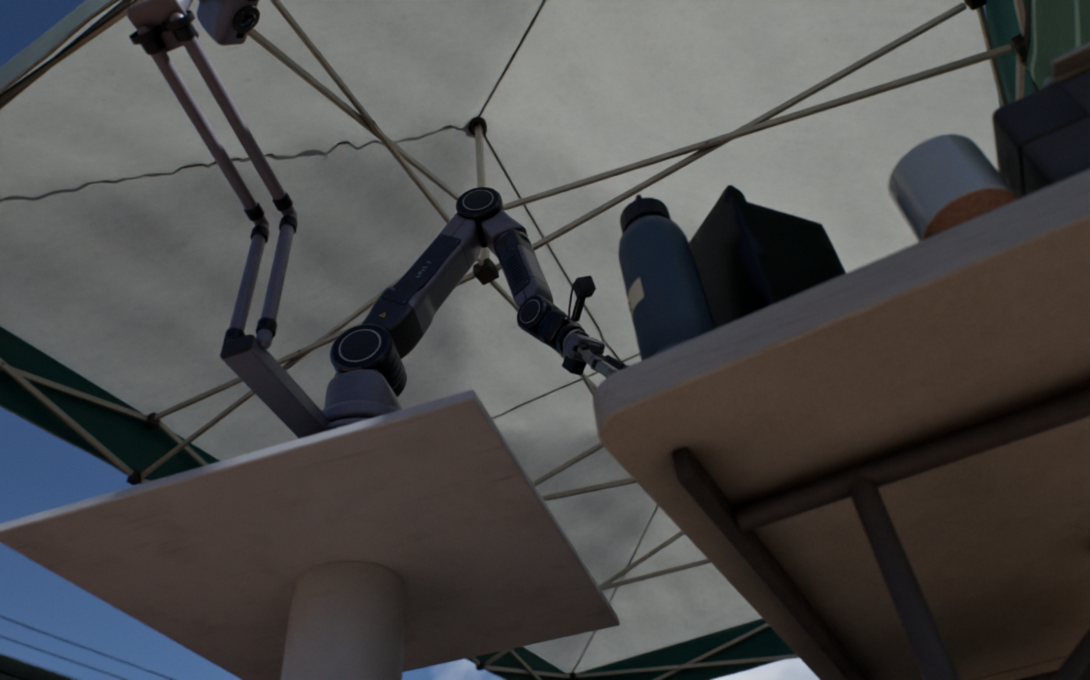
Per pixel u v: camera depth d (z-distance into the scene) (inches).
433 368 135.26
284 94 94.62
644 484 29.01
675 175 112.96
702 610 190.96
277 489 31.31
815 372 25.03
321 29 87.20
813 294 24.33
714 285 32.24
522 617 41.52
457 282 52.06
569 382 139.95
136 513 31.76
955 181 25.46
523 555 36.71
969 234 22.72
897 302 22.98
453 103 109.77
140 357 112.23
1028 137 25.30
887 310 23.20
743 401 25.84
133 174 98.79
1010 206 22.55
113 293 106.10
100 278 104.21
